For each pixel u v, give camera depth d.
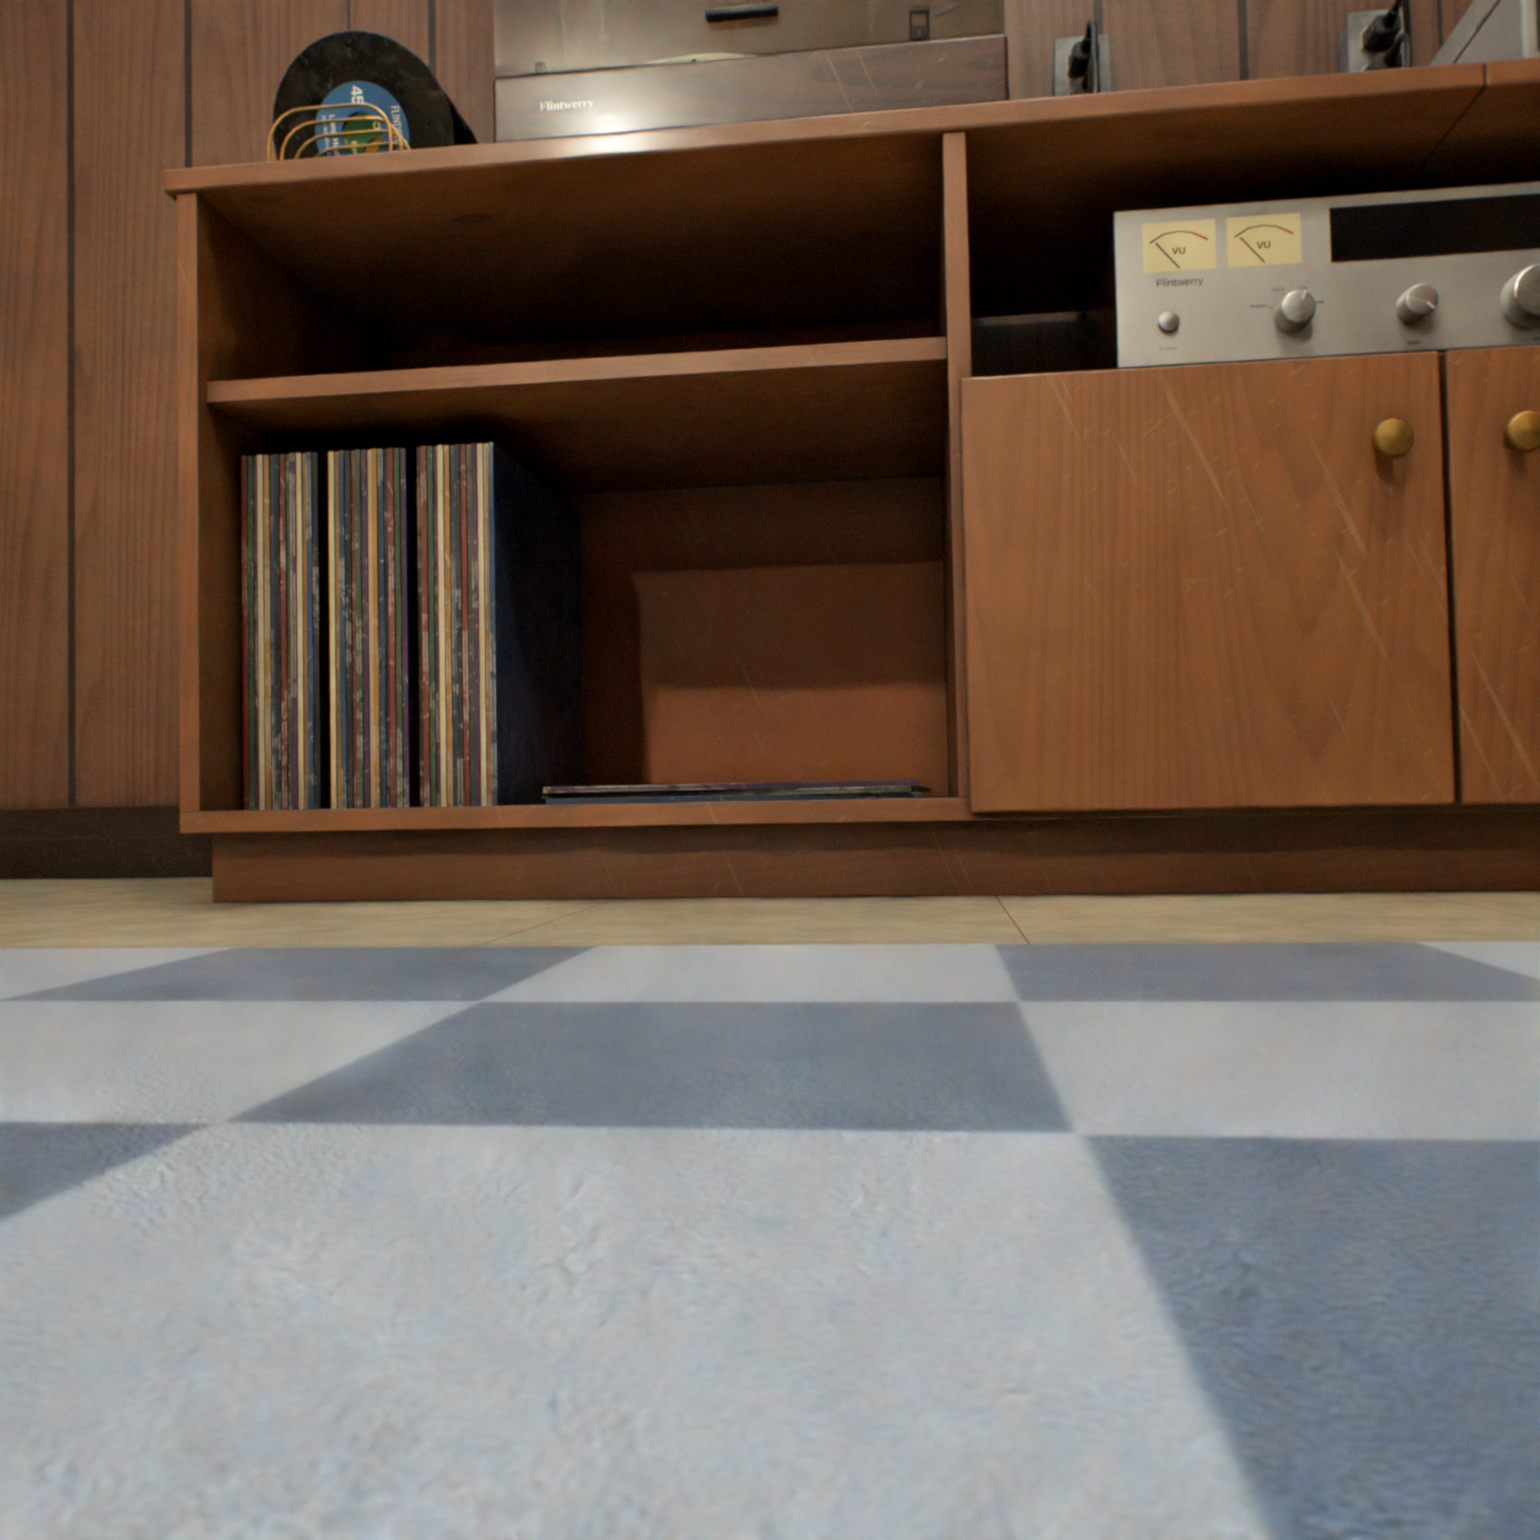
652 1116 0.331
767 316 1.522
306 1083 0.379
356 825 1.152
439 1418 0.171
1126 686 1.056
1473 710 1.023
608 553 1.576
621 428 1.306
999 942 0.761
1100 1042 0.418
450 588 1.221
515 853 1.170
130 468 1.690
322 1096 0.361
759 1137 0.309
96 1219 0.256
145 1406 0.176
